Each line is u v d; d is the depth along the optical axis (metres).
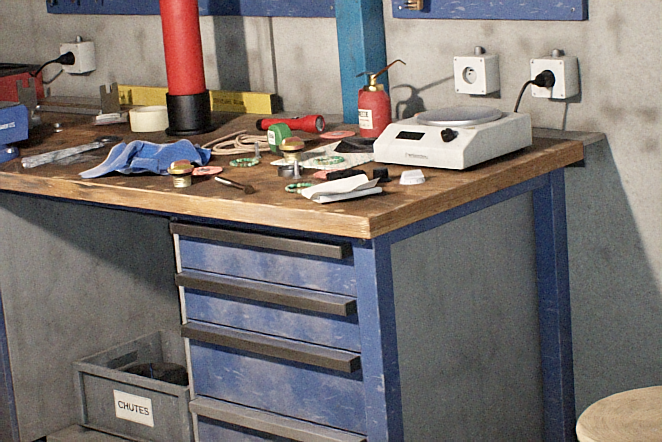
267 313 2.990
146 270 3.933
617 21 3.141
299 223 2.769
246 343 3.004
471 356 3.074
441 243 2.967
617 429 2.316
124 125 3.802
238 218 2.872
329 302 2.830
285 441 3.034
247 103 3.828
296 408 2.993
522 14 3.267
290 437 2.978
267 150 3.316
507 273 3.145
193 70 3.575
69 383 3.773
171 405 3.525
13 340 3.634
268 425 3.013
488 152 2.995
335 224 2.710
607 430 2.314
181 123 3.591
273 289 2.939
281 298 2.912
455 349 3.031
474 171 2.950
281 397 3.015
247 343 3.003
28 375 3.676
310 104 3.759
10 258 3.607
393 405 2.810
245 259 2.999
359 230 2.675
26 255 3.641
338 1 3.520
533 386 3.253
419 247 2.916
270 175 3.070
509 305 3.160
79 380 3.719
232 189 2.970
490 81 3.342
